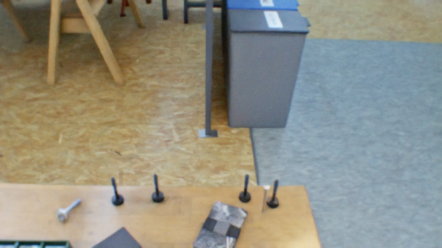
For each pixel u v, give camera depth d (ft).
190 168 5.659
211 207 1.610
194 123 6.538
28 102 6.894
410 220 4.948
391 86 7.730
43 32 9.369
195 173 5.579
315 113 6.877
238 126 6.443
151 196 1.627
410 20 10.788
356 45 9.239
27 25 9.715
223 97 7.206
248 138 6.258
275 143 6.175
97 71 7.858
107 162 5.700
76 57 8.331
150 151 5.932
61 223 1.510
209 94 5.758
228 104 6.310
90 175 5.468
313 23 10.246
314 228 1.534
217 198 1.652
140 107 6.869
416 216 5.003
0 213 1.531
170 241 1.466
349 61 8.545
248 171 5.644
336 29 9.982
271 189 1.702
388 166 5.797
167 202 1.624
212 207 1.582
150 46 8.836
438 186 5.461
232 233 1.475
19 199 1.598
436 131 6.544
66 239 1.391
